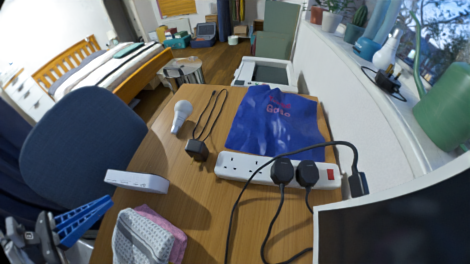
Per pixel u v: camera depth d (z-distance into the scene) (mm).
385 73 189
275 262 180
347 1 360
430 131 113
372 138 215
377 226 56
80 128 247
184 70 875
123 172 215
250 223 229
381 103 182
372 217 63
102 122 311
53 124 171
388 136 175
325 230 113
